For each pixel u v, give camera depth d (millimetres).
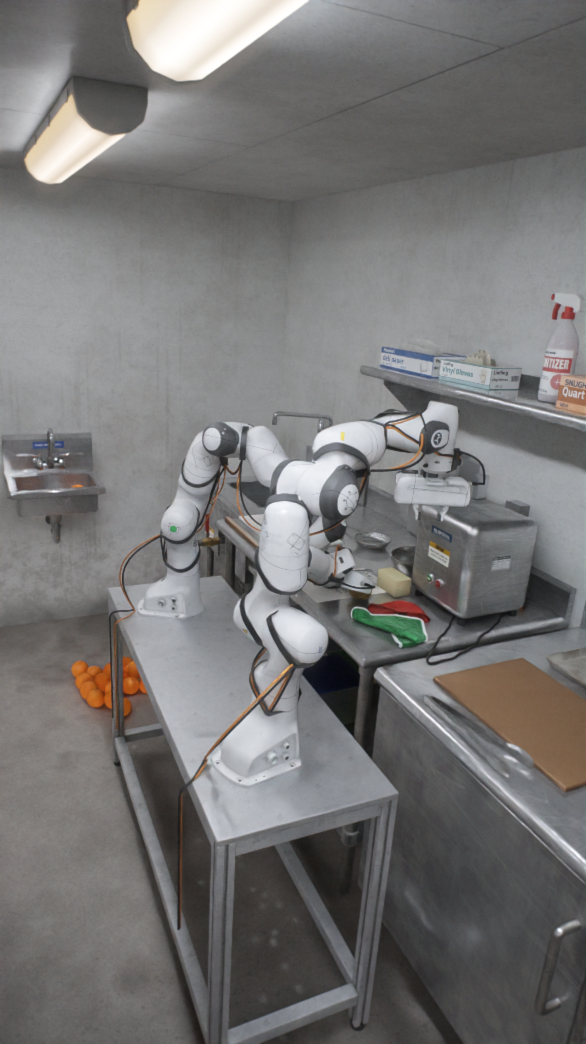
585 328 2045
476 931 1555
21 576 3701
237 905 2155
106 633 3749
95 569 3865
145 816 2299
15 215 3160
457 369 2241
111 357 3538
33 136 2321
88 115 1631
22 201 3154
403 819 1794
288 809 1502
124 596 2457
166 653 2099
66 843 2349
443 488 1863
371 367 2581
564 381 1825
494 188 2330
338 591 2274
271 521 1461
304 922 2112
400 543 2750
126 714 3022
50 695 3167
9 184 3112
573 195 2042
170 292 3559
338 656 2776
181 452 3859
